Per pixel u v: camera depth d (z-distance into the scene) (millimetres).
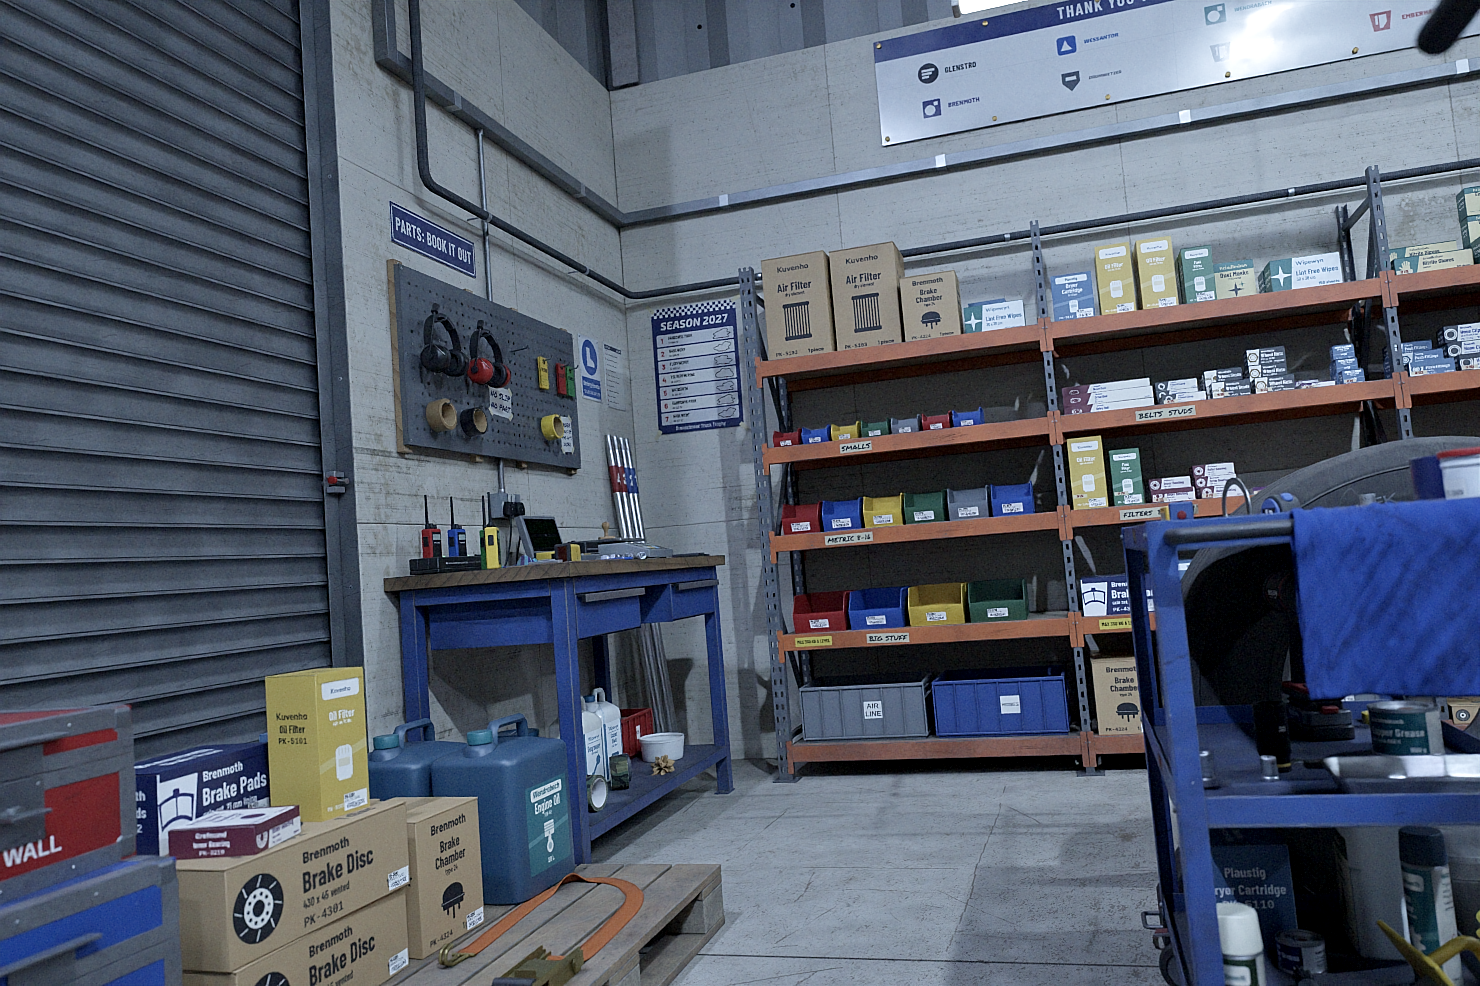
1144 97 4537
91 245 2395
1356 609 1291
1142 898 2596
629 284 5172
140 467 2479
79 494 2315
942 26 4800
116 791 1565
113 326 2444
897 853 3155
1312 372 4297
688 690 4979
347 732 2074
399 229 3415
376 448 3196
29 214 2271
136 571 2440
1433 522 1272
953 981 2190
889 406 4779
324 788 2007
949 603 4529
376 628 3111
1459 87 4202
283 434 2942
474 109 3858
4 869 1385
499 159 4114
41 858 1438
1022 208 4659
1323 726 1858
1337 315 4240
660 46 5243
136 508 2457
